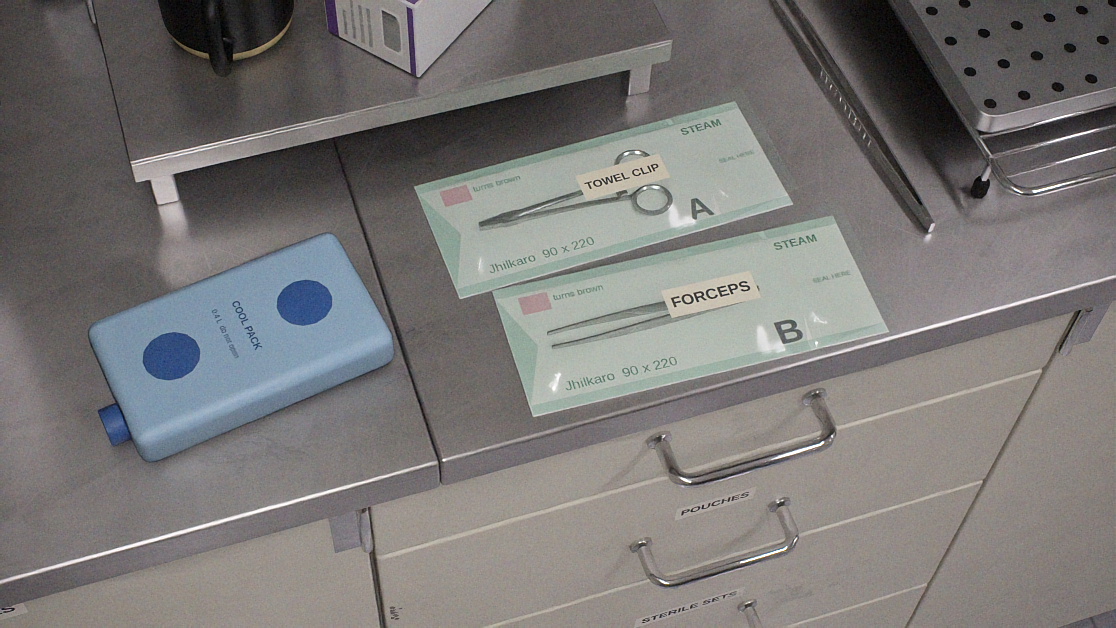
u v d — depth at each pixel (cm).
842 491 121.1
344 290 91.6
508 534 108.4
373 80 97.2
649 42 99.6
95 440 89.2
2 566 84.8
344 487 88.1
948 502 130.2
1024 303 96.4
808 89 105.4
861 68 106.6
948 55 102.5
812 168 101.6
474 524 105.4
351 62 97.9
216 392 87.6
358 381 91.8
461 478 91.3
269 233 97.6
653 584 115.2
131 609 99.7
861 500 123.8
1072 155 102.9
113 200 98.6
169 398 87.3
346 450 89.3
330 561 103.1
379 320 90.7
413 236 97.7
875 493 123.6
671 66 106.2
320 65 97.7
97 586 95.9
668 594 126.8
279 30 97.1
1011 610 160.5
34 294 94.6
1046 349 112.0
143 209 98.3
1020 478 131.0
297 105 95.9
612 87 105.0
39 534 85.9
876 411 111.3
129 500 87.2
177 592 99.8
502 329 94.1
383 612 113.5
